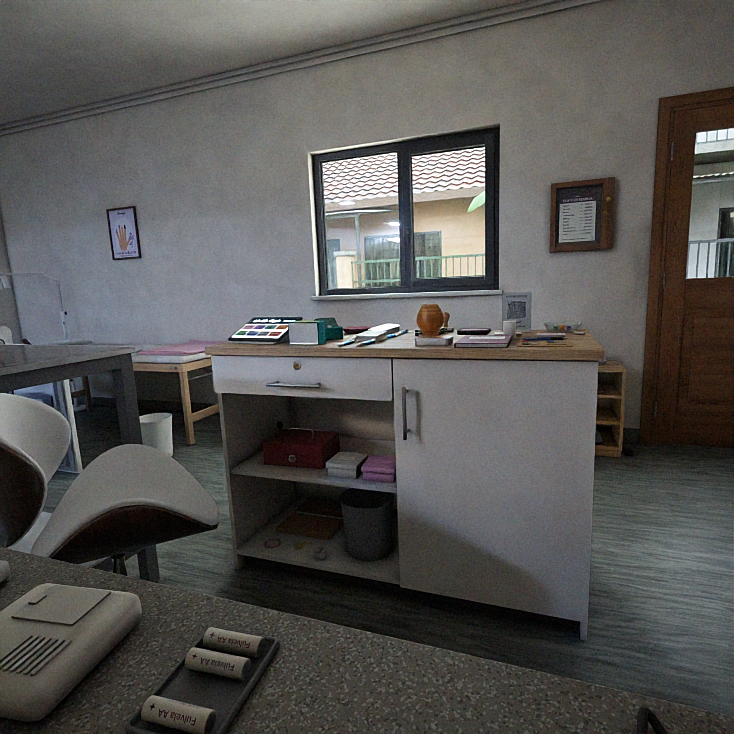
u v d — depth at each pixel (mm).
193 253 4028
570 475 1339
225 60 3400
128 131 4042
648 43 2699
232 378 1686
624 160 2838
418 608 1597
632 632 1450
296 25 2987
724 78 2610
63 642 357
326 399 2142
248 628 409
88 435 3759
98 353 1513
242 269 3888
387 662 366
